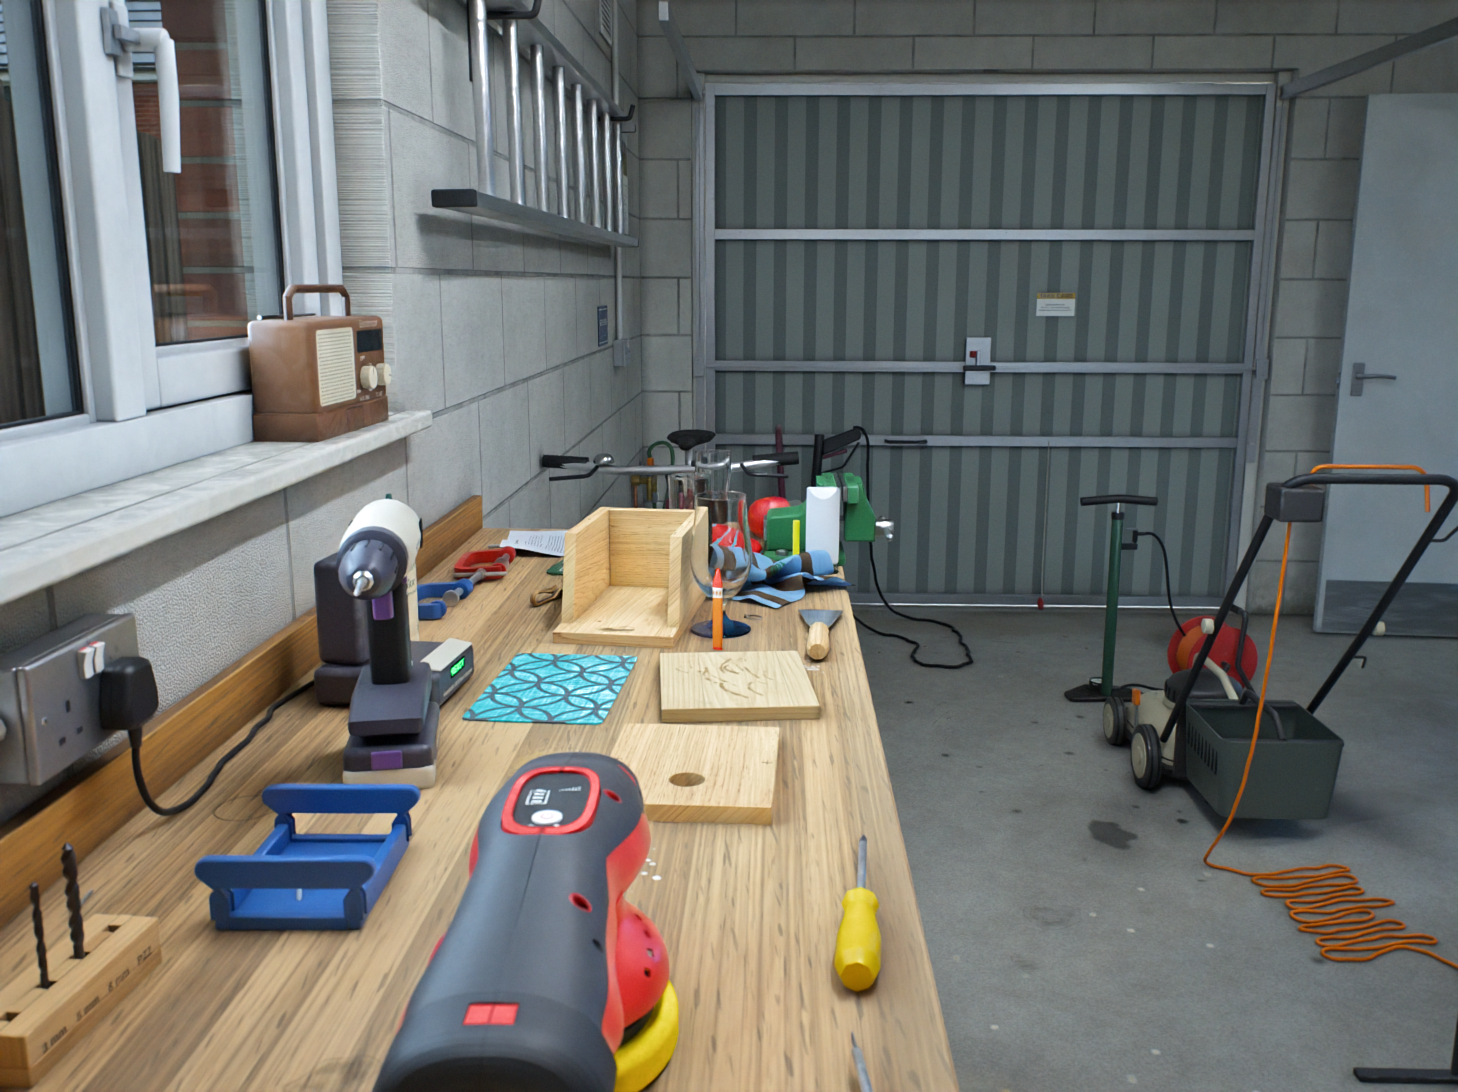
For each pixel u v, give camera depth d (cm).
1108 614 395.8
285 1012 74.7
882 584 517.6
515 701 129.5
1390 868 286.4
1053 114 478.5
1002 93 474.8
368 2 166.4
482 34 198.6
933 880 280.0
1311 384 486.8
